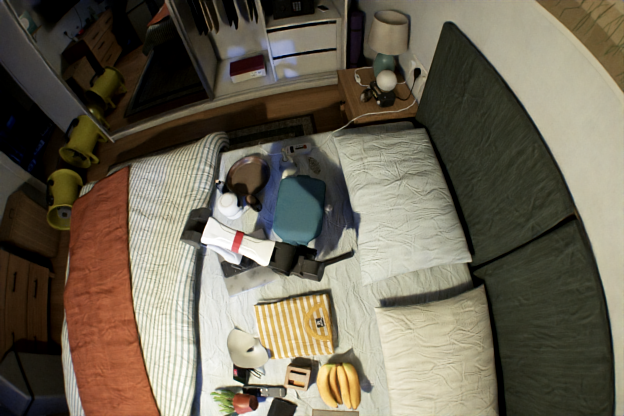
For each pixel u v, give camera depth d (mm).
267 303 940
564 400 393
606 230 388
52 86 1638
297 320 889
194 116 2152
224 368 854
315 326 876
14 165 1402
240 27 2077
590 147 413
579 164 461
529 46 518
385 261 906
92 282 925
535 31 470
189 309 890
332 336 867
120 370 763
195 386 818
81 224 1061
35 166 2176
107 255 980
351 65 2145
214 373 844
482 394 653
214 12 1639
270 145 1259
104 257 976
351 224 1073
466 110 847
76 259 963
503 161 706
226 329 918
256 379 836
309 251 837
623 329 297
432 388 678
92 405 669
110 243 1005
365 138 1123
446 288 940
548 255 552
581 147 443
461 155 955
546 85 510
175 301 867
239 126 2054
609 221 377
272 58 1931
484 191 844
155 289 925
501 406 710
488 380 675
